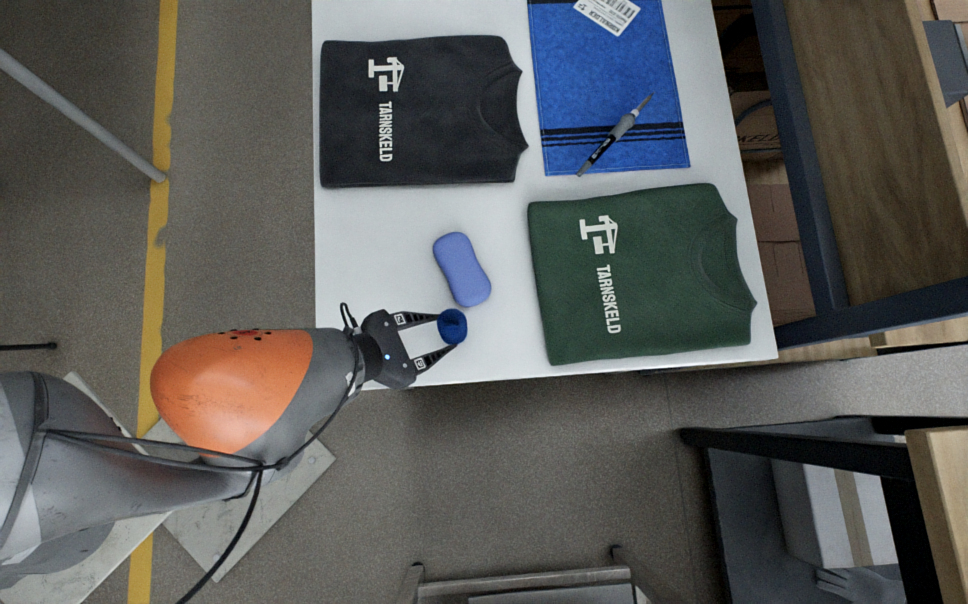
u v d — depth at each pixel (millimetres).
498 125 846
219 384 437
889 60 639
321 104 834
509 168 823
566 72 873
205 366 436
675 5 908
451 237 789
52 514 350
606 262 797
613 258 798
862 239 702
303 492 1479
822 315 755
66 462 351
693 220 816
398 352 648
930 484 671
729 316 786
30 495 336
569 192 834
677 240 805
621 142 849
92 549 856
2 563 720
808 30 777
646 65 879
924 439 675
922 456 680
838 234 745
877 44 656
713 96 874
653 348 764
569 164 839
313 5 892
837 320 725
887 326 641
